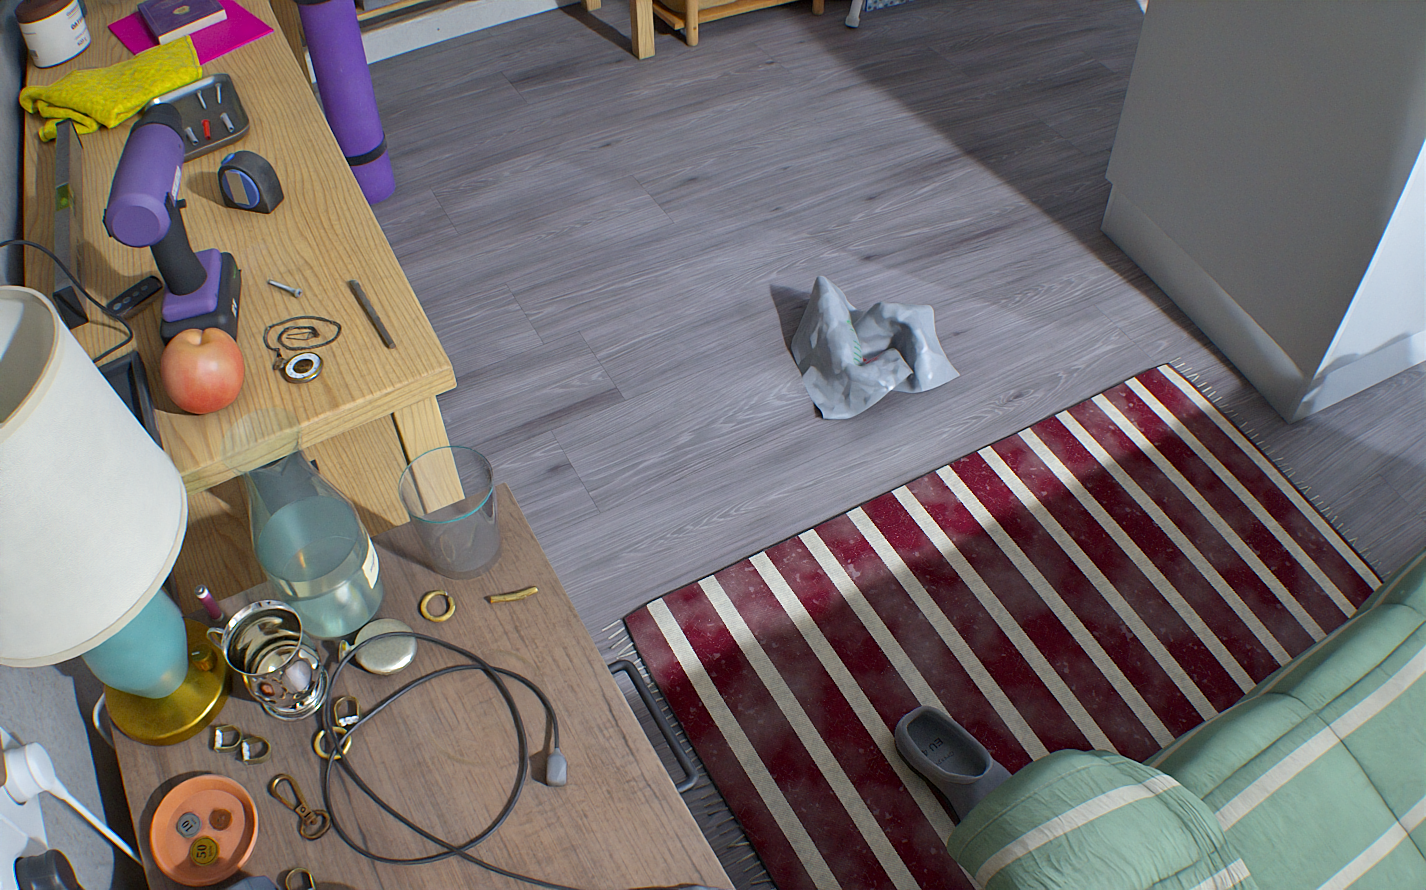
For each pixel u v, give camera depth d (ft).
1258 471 5.477
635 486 5.552
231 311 3.319
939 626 4.955
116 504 1.981
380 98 8.107
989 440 5.686
